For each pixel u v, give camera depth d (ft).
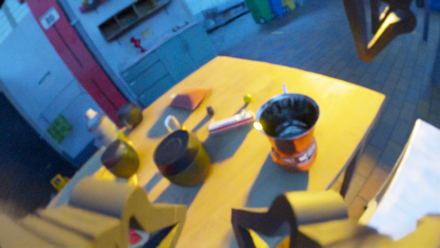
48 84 6.117
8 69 4.150
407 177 0.782
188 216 0.878
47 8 2.929
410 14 0.175
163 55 7.753
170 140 0.962
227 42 12.856
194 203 0.926
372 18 0.418
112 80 5.623
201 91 1.676
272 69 1.628
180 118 1.661
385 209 0.749
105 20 6.164
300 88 1.260
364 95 0.949
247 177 0.919
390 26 0.236
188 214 0.887
